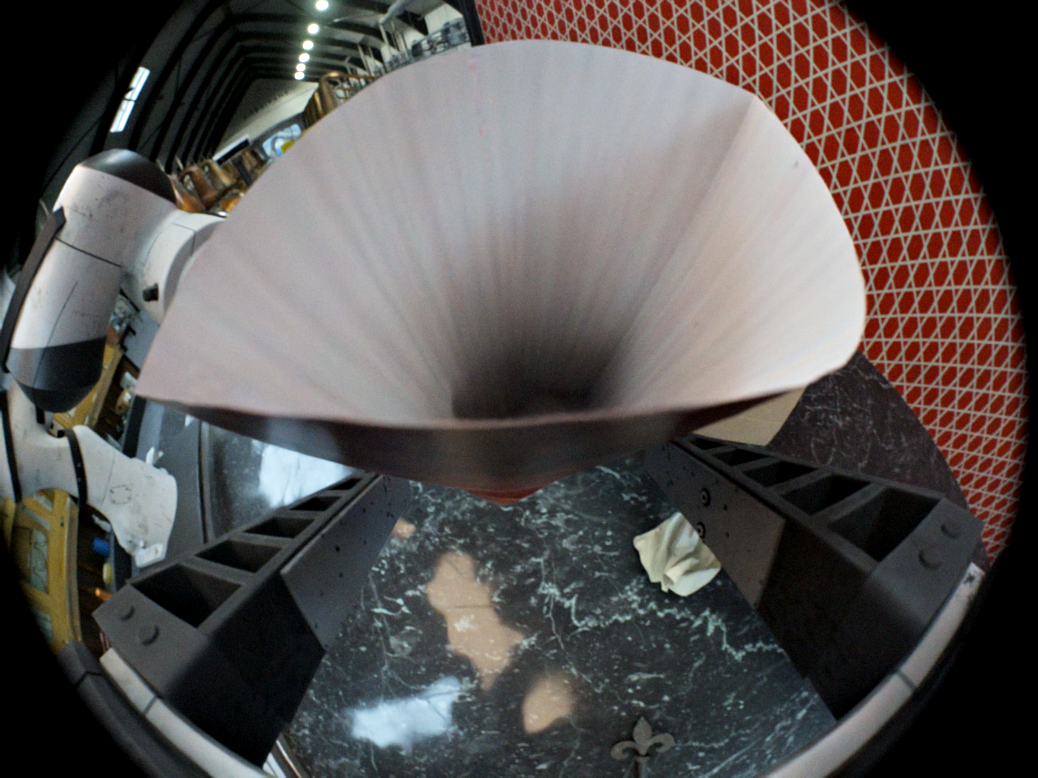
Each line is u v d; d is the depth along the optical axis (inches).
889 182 5.19
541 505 12.52
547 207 3.03
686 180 2.26
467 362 5.21
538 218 3.20
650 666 8.40
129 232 3.41
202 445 17.19
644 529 11.25
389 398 2.92
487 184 2.52
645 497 11.89
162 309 4.58
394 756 7.23
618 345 5.63
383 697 8.91
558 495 12.62
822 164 8.56
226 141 669.96
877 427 10.12
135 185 2.82
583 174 2.54
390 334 2.59
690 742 6.05
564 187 2.74
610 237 3.27
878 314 10.20
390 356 2.71
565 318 5.13
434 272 2.96
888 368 10.75
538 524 12.14
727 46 7.39
